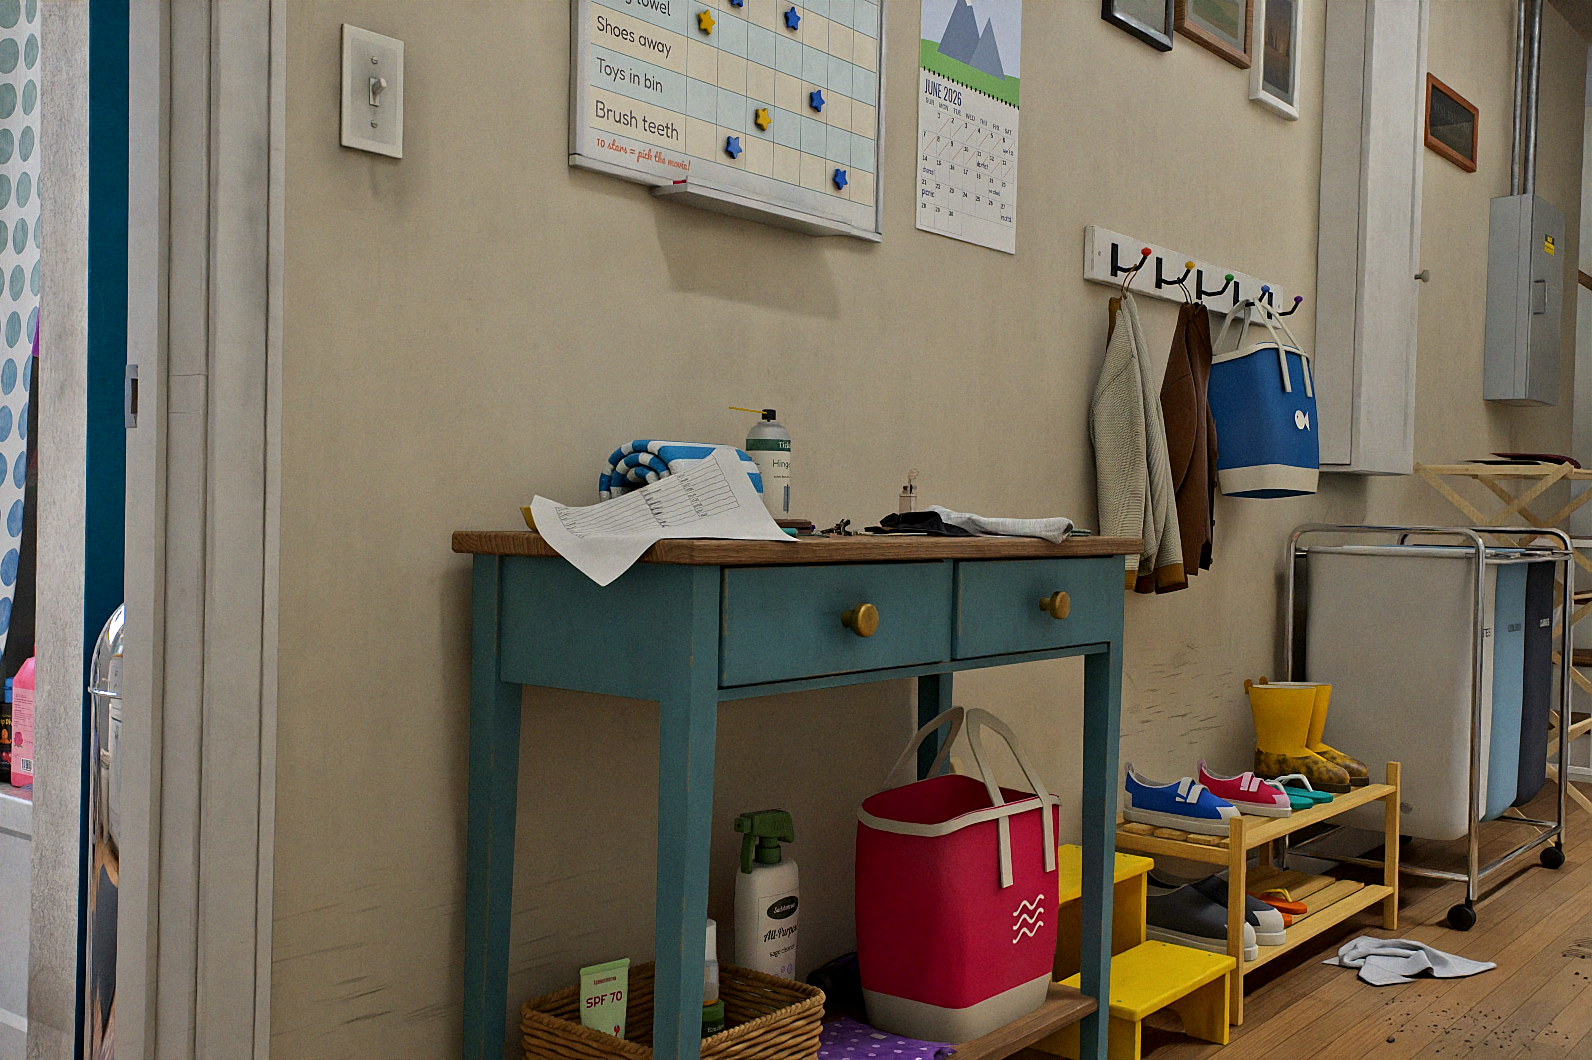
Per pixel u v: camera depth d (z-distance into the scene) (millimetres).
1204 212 3027
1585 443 6229
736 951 1863
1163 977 2318
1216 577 3122
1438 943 3032
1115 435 2638
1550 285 4649
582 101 1712
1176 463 2746
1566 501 5395
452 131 1591
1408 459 3709
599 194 1756
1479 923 3191
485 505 1638
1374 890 3085
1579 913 3298
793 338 2037
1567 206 5273
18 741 2287
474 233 1617
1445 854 3834
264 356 1414
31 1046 2168
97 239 2088
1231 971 2514
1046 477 2573
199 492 1383
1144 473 2605
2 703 2331
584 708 1759
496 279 1642
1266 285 3067
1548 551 3516
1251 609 3266
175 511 1405
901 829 1885
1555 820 4311
